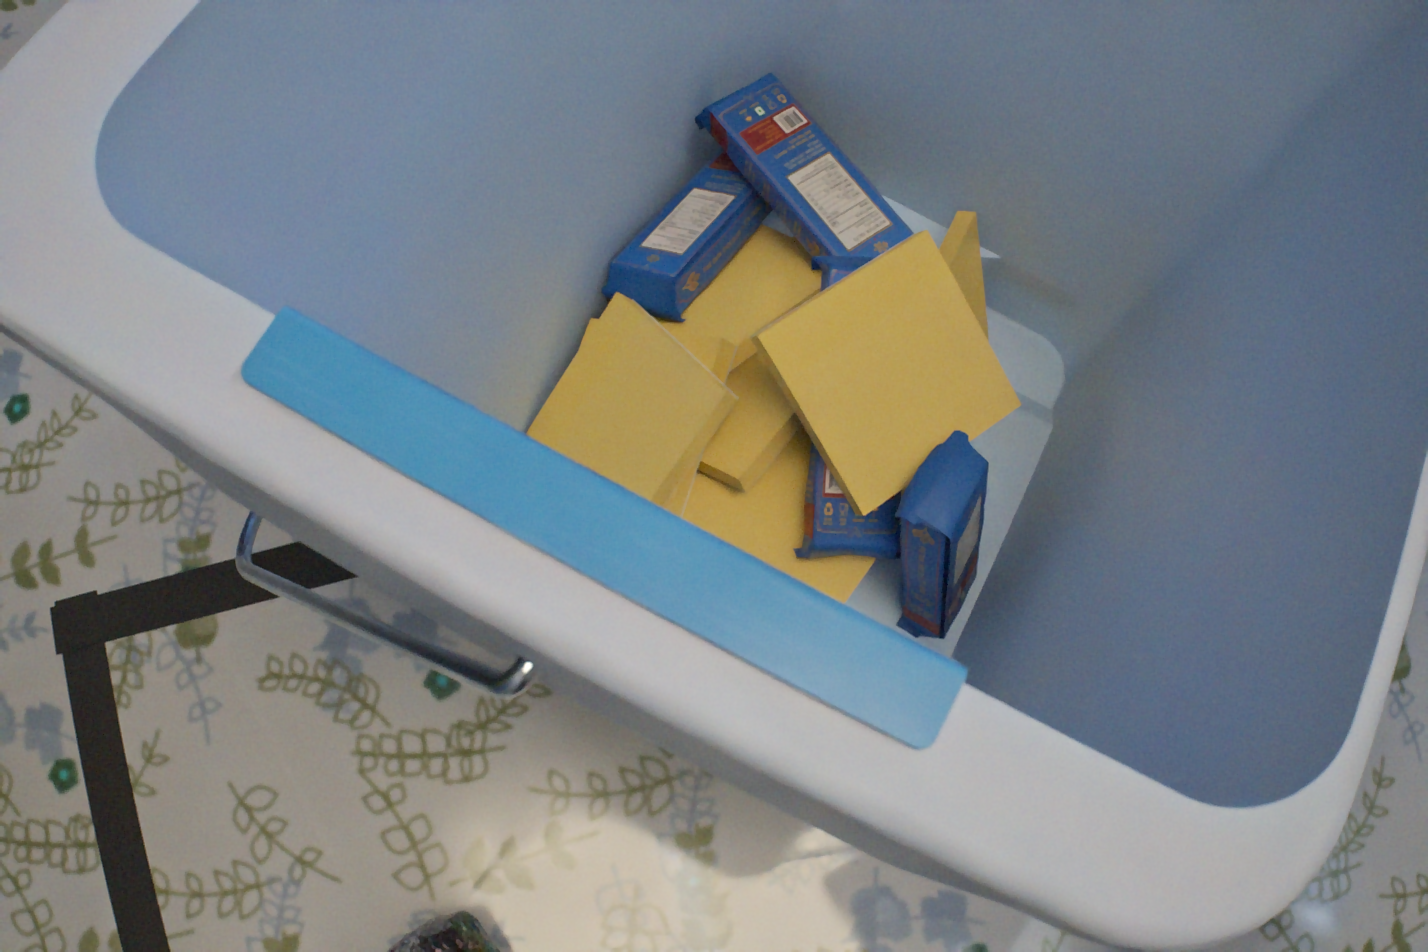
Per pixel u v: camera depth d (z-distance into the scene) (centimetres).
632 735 49.1
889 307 41.9
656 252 47.3
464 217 34.5
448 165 32.0
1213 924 15.7
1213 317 36.1
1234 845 16.1
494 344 41.3
